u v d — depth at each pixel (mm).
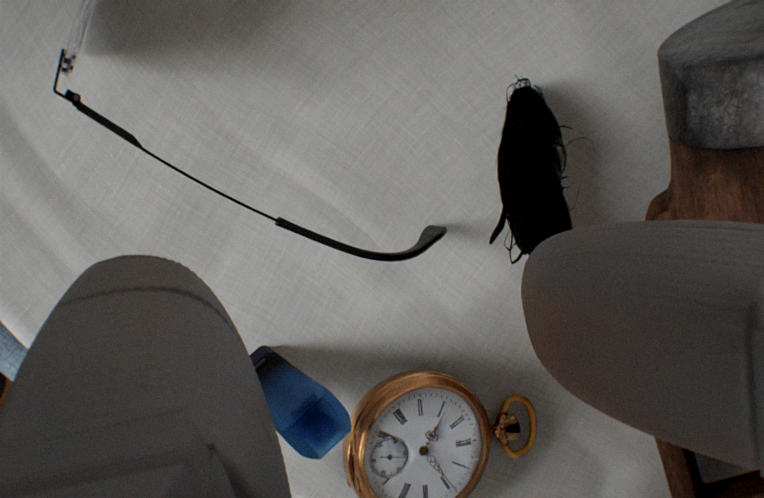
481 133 389
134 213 352
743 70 320
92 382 77
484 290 395
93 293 88
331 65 368
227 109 358
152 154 323
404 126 379
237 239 364
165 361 79
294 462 378
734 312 115
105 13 342
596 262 128
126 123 348
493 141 391
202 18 352
